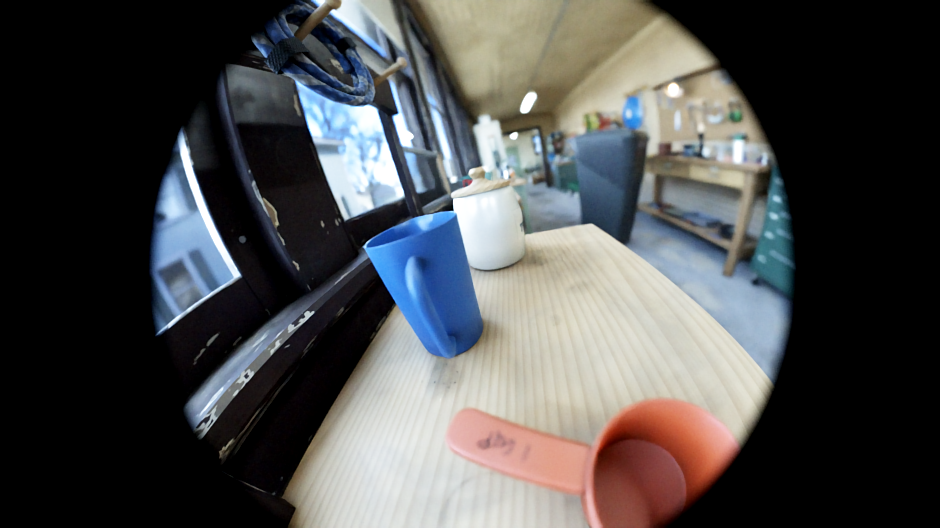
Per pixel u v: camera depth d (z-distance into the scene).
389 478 0.110
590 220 1.872
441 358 0.221
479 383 0.180
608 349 0.170
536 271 0.339
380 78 0.264
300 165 0.250
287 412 0.162
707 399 0.089
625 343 0.168
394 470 0.116
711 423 0.051
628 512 0.056
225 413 0.083
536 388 0.160
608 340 0.179
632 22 1.039
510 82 2.833
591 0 0.856
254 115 0.160
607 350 0.169
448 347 0.154
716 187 1.212
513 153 10.016
